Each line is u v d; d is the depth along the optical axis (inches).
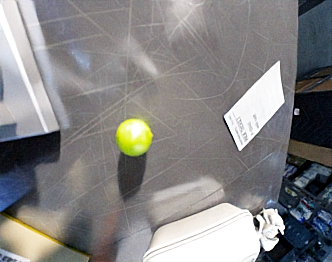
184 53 4.04
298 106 37.91
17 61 2.39
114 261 6.92
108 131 4.22
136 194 5.48
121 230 6.05
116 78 3.73
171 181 5.76
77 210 4.90
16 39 2.35
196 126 5.14
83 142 4.07
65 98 3.46
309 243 94.42
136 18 3.29
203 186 6.54
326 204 42.05
